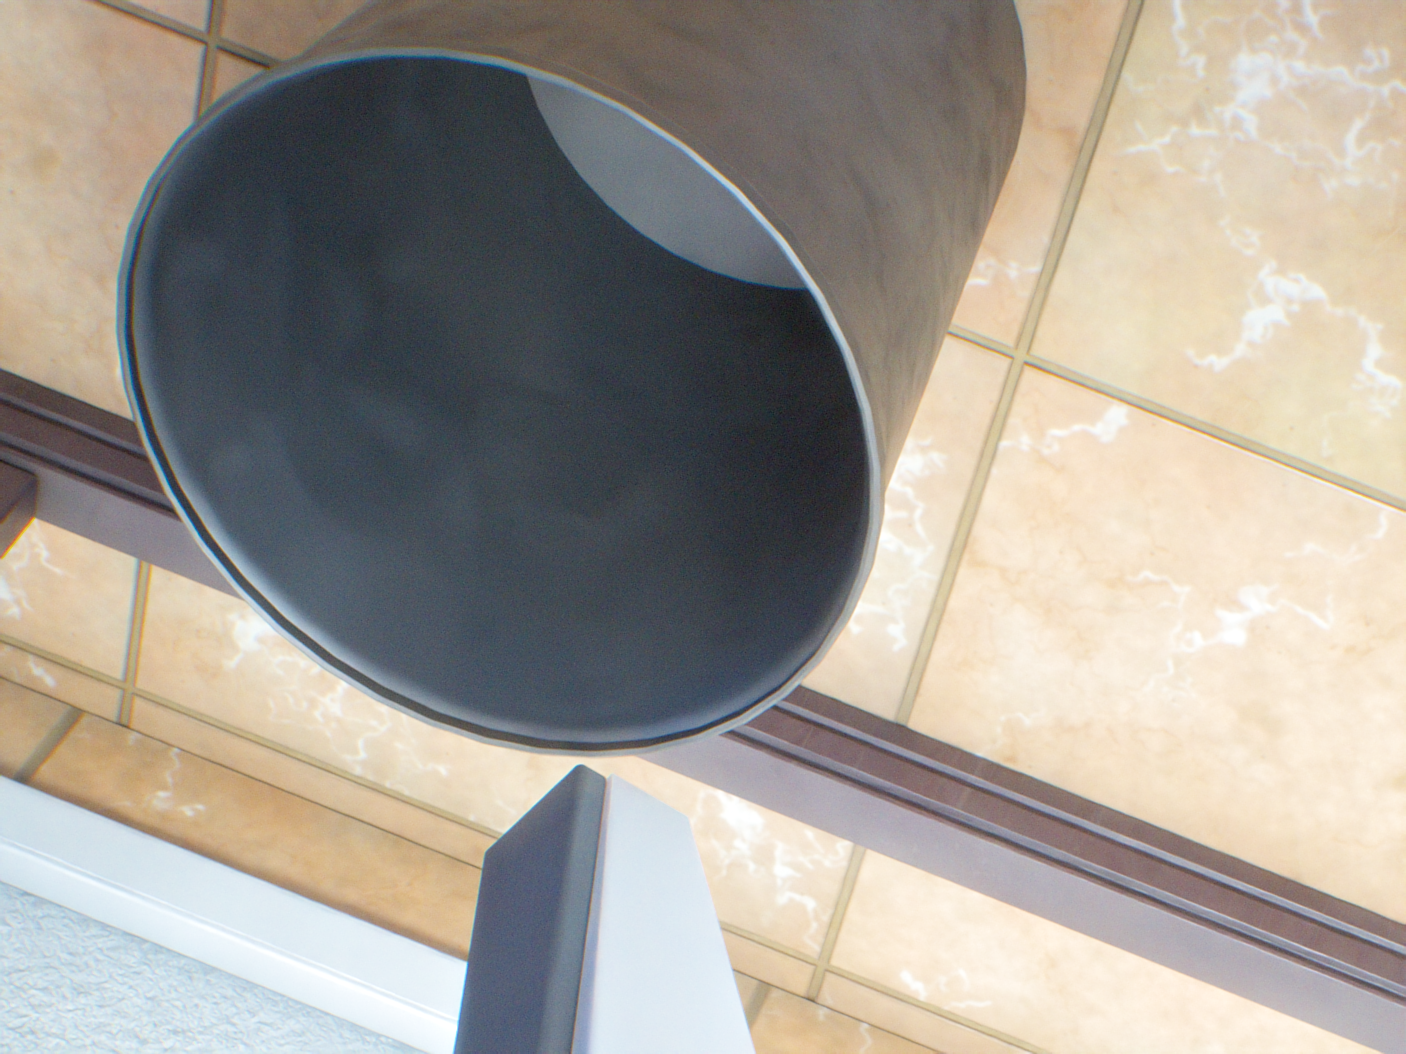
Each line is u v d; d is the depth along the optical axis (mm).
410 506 1266
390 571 1247
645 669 1228
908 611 1482
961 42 1236
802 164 1102
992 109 1258
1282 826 1496
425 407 1290
